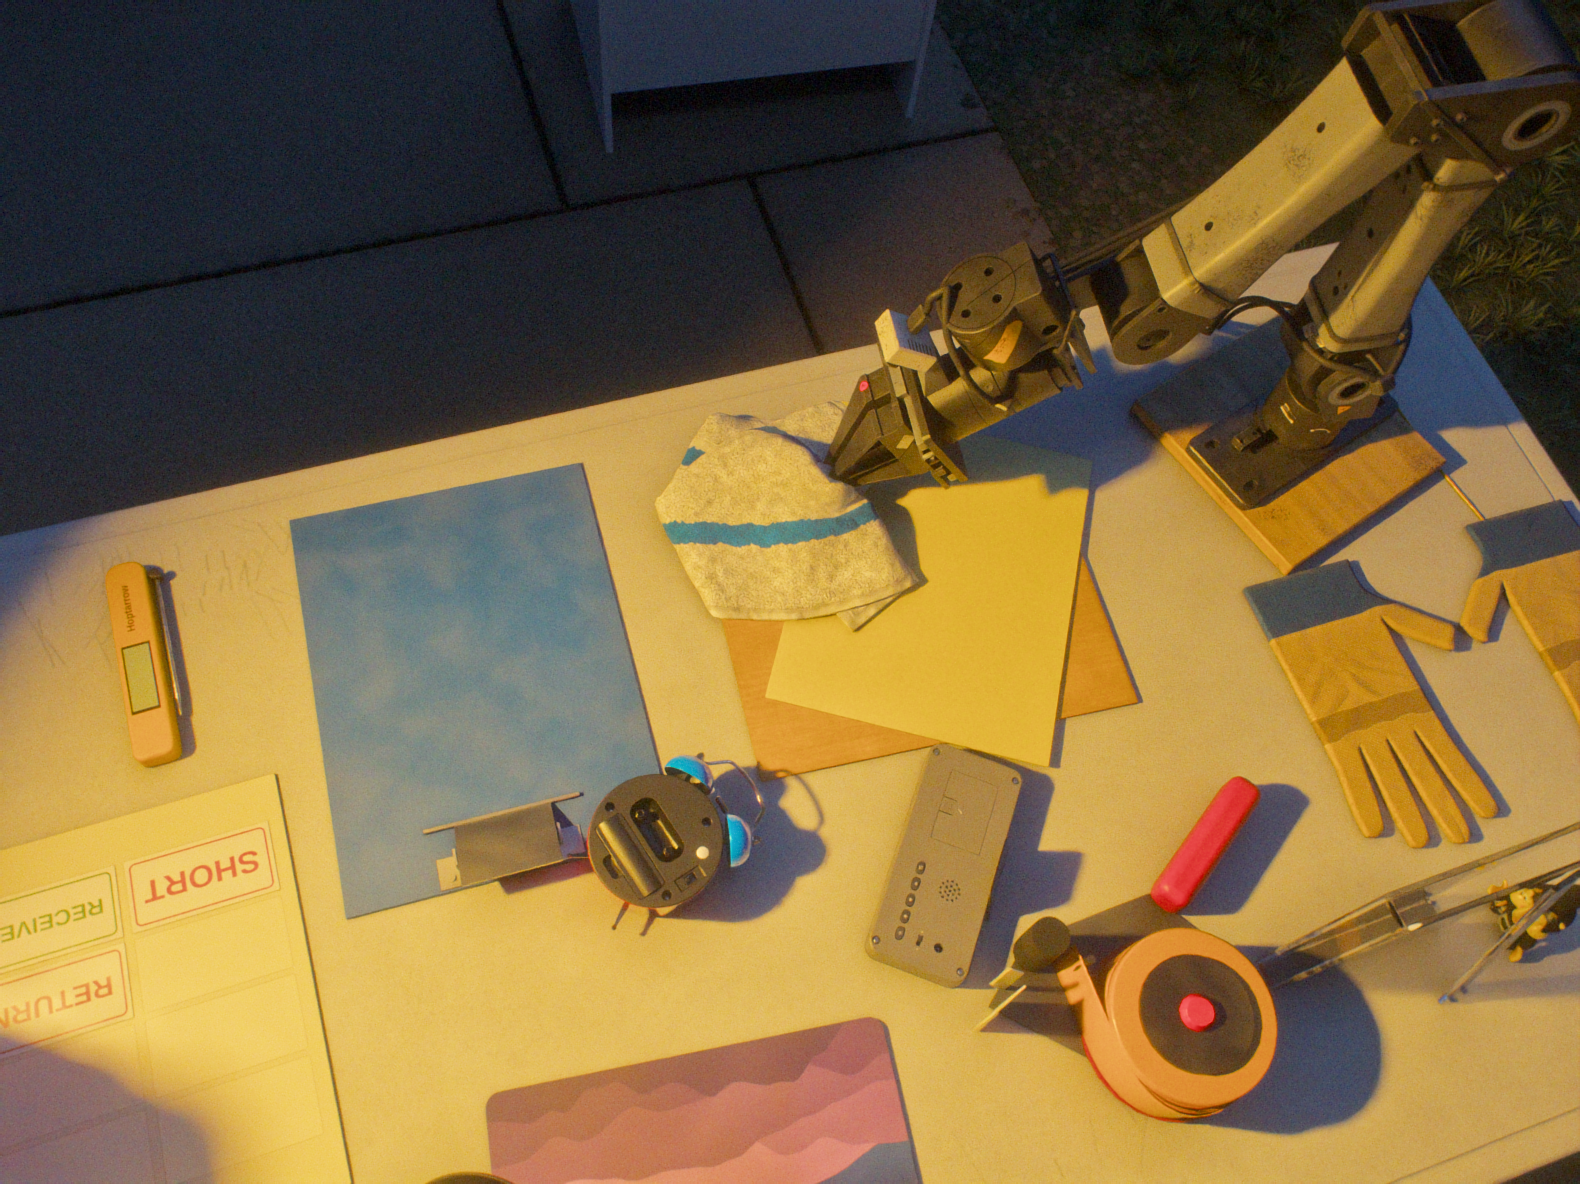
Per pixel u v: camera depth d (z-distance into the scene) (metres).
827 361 1.128
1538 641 1.053
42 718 0.931
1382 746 1.000
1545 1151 0.883
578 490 1.047
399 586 0.996
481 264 2.074
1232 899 0.943
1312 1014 0.911
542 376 1.988
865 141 2.262
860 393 0.980
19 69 2.177
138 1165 0.807
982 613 1.023
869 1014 0.886
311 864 0.900
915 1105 0.863
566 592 1.006
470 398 1.959
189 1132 0.817
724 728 0.970
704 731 0.967
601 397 1.979
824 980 0.894
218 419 1.907
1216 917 0.936
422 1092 0.841
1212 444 1.100
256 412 1.918
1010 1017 0.890
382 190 2.125
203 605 0.980
